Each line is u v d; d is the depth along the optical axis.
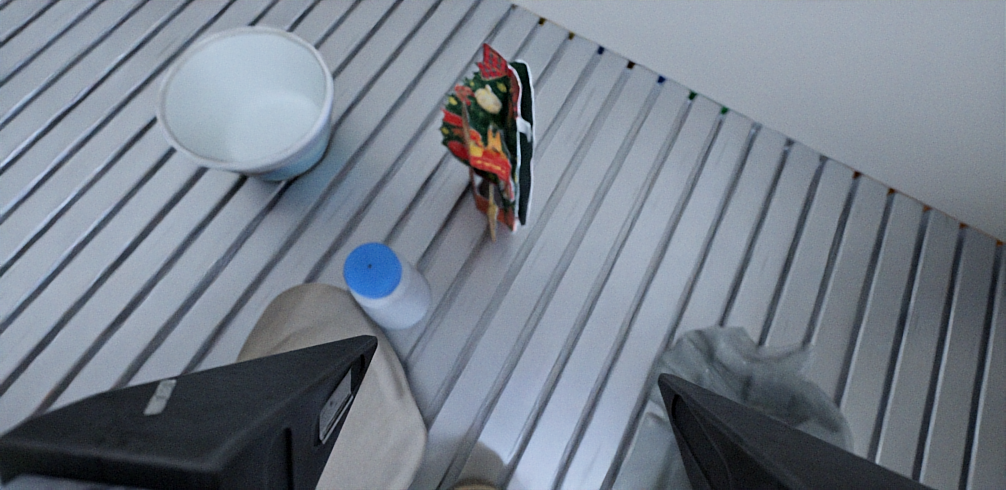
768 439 0.071
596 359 0.372
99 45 0.442
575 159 0.448
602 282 0.407
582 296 0.389
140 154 0.406
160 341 0.364
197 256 0.379
